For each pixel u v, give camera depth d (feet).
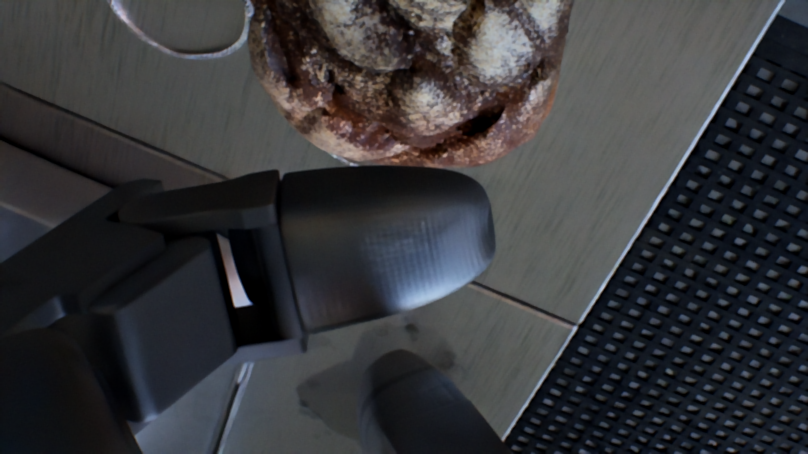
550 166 1.905
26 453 0.611
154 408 0.758
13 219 2.299
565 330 2.135
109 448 0.622
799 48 5.484
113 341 0.740
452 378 2.298
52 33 1.994
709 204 6.209
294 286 0.802
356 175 0.818
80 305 0.737
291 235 0.794
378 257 0.800
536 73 1.411
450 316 2.188
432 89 1.383
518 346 2.193
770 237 6.270
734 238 6.312
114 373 0.749
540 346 2.178
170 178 2.145
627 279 6.728
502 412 2.326
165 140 2.088
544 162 1.903
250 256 0.845
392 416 0.783
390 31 1.334
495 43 1.349
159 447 2.684
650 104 1.779
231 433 2.614
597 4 1.693
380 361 0.844
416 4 1.305
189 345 0.776
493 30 1.337
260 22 1.401
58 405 0.638
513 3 1.333
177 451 2.674
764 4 1.622
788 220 6.139
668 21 1.681
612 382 7.274
